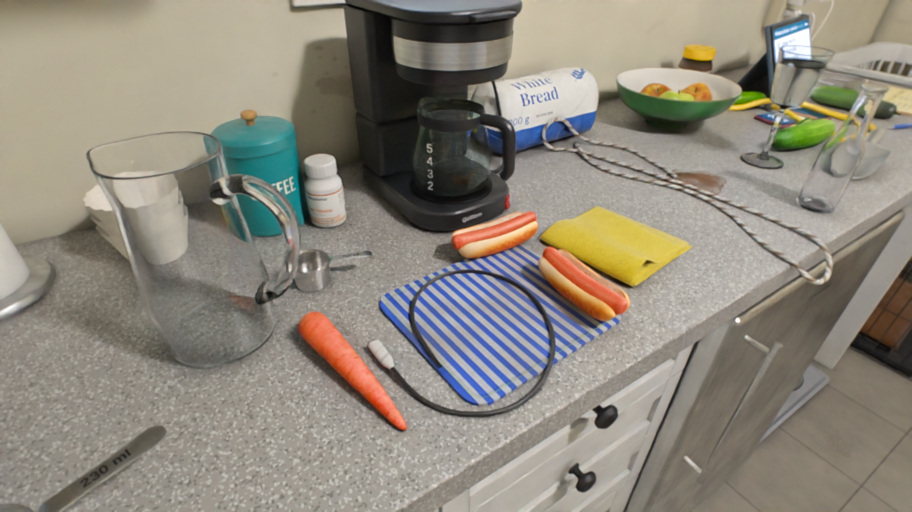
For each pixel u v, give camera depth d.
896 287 1.885
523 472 0.579
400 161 0.755
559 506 0.725
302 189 0.696
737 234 0.688
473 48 0.556
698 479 0.833
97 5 0.596
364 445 0.414
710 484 1.175
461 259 0.640
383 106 0.692
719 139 0.983
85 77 0.624
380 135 0.714
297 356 0.499
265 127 0.635
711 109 0.932
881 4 1.781
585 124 0.972
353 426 0.430
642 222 0.716
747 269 0.620
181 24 0.652
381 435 0.422
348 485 0.385
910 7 1.771
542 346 0.504
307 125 0.816
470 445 0.414
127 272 0.618
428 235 0.688
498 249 0.627
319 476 0.391
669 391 0.742
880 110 1.066
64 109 0.628
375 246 0.665
